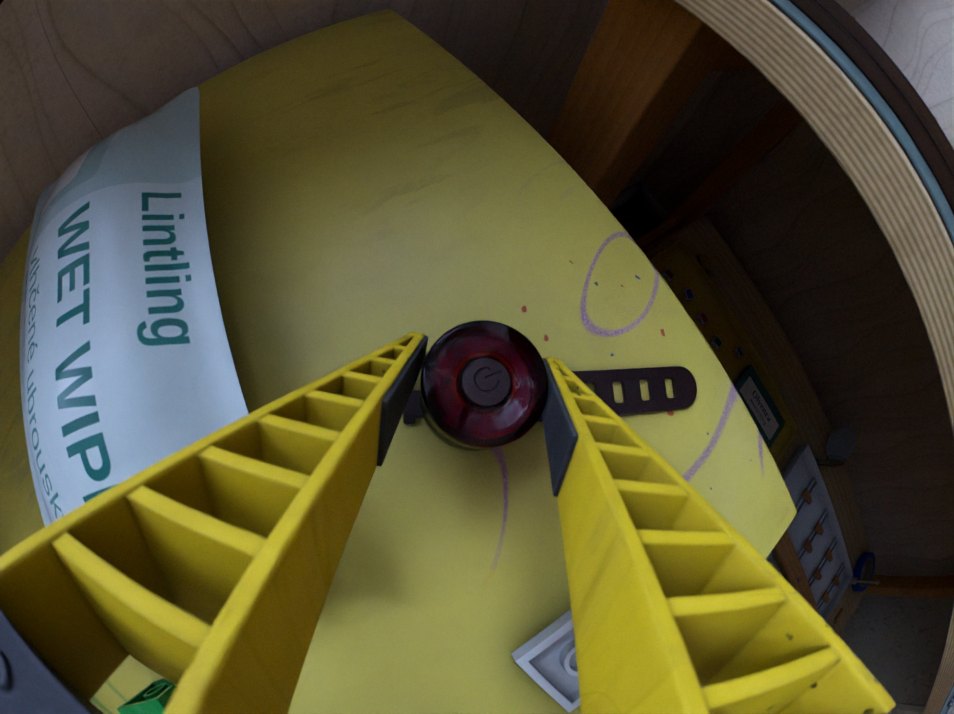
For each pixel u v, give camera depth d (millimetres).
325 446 53
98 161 75
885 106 59
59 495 55
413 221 140
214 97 142
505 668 107
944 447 411
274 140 140
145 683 77
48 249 65
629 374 136
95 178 73
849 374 642
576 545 58
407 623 107
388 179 142
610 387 134
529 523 121
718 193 658
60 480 56
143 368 75
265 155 138
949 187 54
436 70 163
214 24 124
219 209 129
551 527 122
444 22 225
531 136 159
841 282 574
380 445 72
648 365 141
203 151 134
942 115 179
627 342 142
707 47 121
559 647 107
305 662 98
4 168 69
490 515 120
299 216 133
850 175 75
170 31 107
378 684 100
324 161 141
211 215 128
